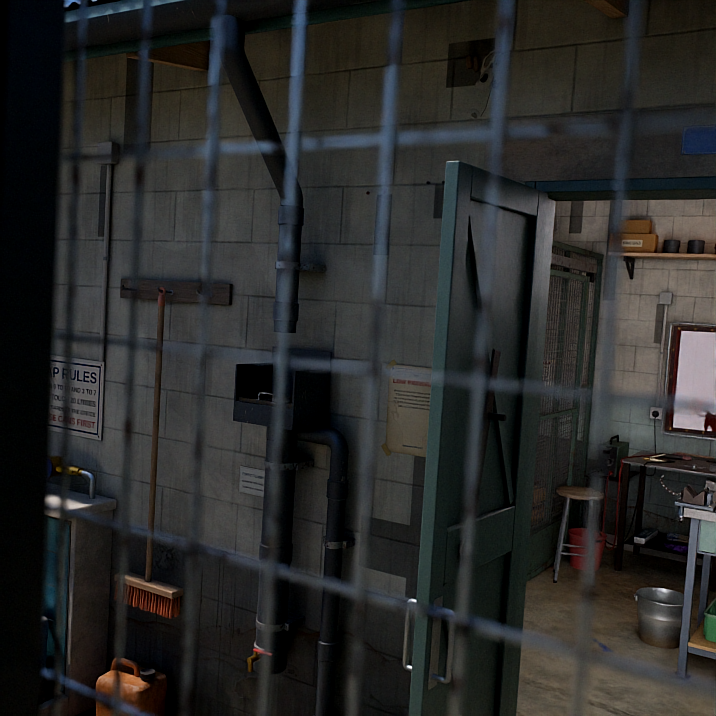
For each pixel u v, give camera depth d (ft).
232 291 10.521
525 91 8.414
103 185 11.723
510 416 8.125
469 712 7.967
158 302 10.838
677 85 7.644
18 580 1.814
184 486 11.045
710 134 7.486
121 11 9.541
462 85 8.779
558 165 8.240
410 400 9.200
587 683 13.550
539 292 8.280
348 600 9.707
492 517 7.857
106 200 11.591
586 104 8.091
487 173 7.155
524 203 7.812
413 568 9.238
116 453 11.721
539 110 8.342
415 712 7.097
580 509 22.039
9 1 1.676
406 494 9.261
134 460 11.533
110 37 9.256
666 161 7.699
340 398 9.695
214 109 1.603
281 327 1.531
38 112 1.754
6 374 1.744
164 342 11.172
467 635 7.781
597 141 8.031
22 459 1.796
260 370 9.938
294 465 9.664
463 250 6.930
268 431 9.635
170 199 11.047
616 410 21.603
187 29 8.744
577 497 18.287
